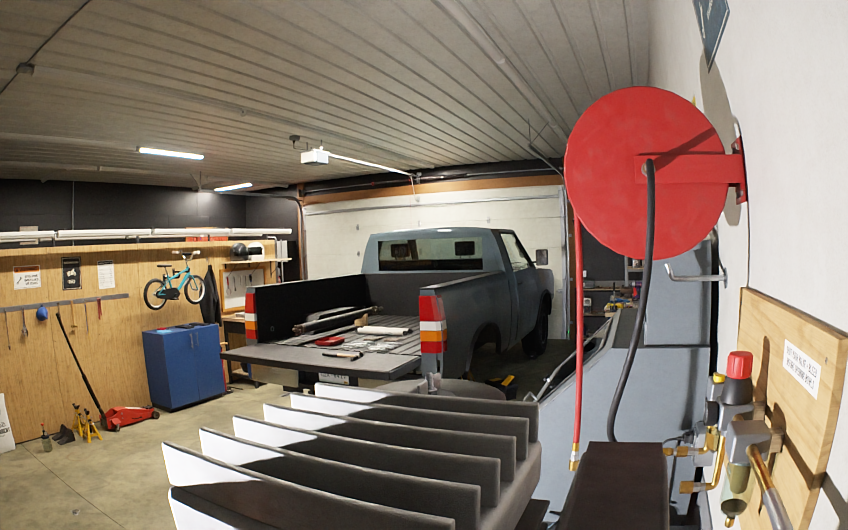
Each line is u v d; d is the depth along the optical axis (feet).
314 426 0.824
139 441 13.275
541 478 4.756
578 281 3.597
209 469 0.603
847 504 0.930
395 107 17.304
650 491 0.829
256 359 12.636
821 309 1.480
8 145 14.079
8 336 11.239
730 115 3.044
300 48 11.136
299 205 35.569
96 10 7.000
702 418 4.038
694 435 3.869
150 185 29.677
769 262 2.328
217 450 0.708
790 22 1.404
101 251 15.117
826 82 1.198
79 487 9.505
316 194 35.415
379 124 19.542
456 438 0.715
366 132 20.856
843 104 1.090
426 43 11.270
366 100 16.040
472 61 12.591
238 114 15.574
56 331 13.209
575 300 26.816
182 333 16.978
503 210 29.516
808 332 1.518
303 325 14.657
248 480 0.570
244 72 12.358
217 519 0.592
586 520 0.767
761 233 2.495
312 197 35.418
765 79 1.991
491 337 18.820
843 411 1.146
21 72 8.212
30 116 11.705
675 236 3.126
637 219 3.238
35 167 18.679
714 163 2.926
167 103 13.791
